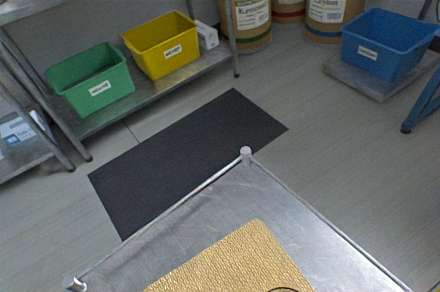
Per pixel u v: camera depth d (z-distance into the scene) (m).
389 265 1.290
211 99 2.114
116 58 1.958
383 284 0.512
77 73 1.973
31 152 1.746
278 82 2.121
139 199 1.672
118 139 1.998
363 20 1.979
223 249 0.584
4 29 1.776
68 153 1.983
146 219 1.590
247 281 0.542
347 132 1.759
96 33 2.059
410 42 1.903
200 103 2.104
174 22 2.153
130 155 1.889
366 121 1.790
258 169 0.691
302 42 2.372
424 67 1.887
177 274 0.568
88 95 1.792
